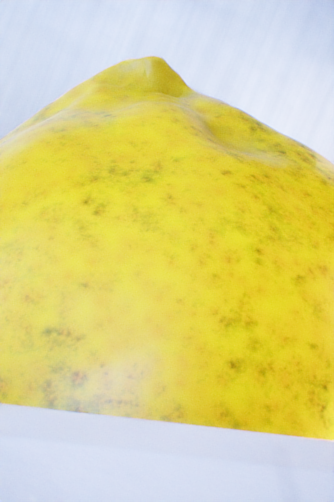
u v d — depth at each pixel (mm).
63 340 84
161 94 109
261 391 83
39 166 95
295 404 84
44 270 87
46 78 146
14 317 86
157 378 82
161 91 112
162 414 81
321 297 89
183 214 89
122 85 112
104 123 101
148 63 113
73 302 85
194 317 84
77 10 145
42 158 96
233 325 84
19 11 145
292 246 90
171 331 84
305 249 91
